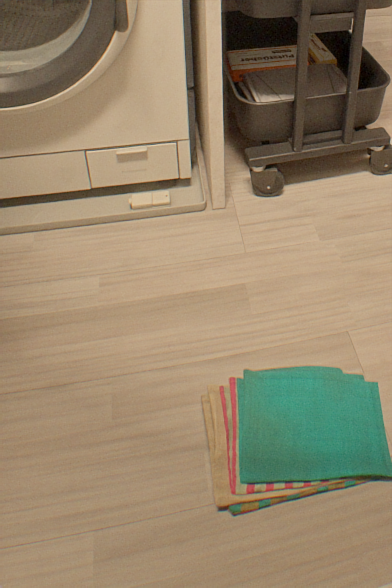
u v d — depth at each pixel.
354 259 0.959
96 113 0.959
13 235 0.953
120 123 0.981
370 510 0.601
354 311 0.860
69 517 0.572
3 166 0.957
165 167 1.050
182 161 1.056
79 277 0.884
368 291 0.897
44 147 0.960
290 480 0.600
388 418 0.704
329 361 0.778
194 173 1.140
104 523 0.570
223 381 0.741
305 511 0.597
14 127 0.928
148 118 0.992
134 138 1.002
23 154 0.955
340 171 1.178
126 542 0.555
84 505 0.585
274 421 0.668
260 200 1.084
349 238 1.004
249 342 0.800
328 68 1.247
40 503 0.581
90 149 0.991
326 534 0.576
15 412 0.674
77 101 0.939
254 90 1.142
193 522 0.579
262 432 0.654
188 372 0.749
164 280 0.893
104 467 0.625
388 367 0.773
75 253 0.929
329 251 0.973
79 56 0.864
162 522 0.576
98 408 0.691
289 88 1.162
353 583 0.533
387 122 1.356
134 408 0.696
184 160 1.056
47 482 0.602
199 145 1.233
